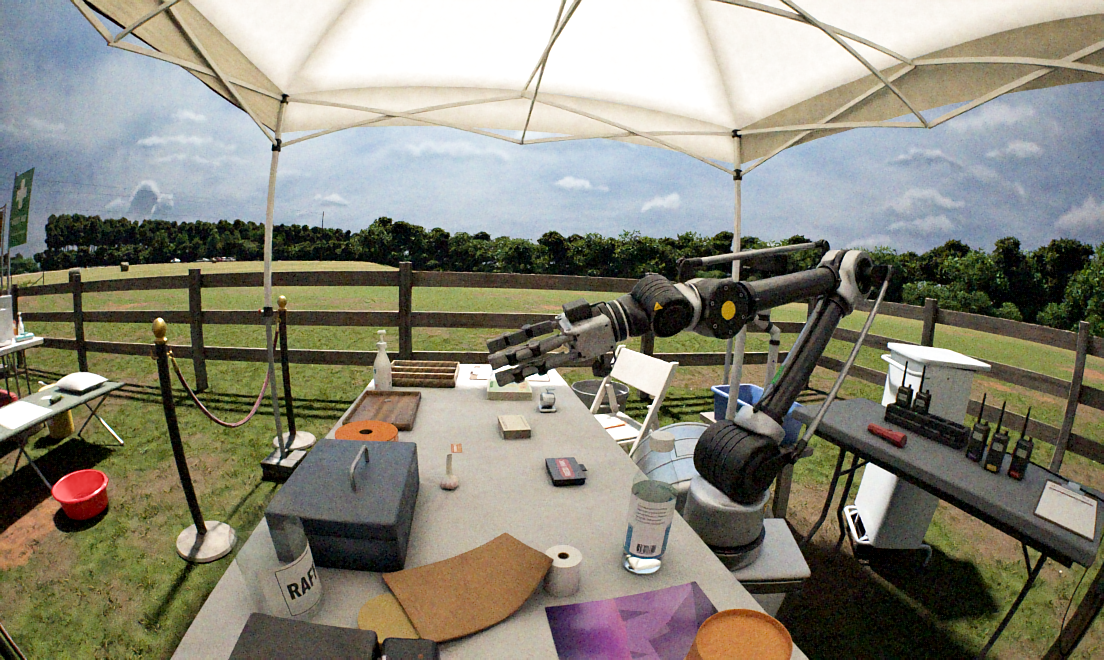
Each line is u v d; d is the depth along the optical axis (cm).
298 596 34.9
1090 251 1969.8
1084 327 95.4
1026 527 35.5
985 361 199.2
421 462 84.7
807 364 71.1
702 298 60.0
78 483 104.1
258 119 145.9
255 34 110.6
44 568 48.4
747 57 152.6
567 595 47.0
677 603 44.6
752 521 65.7
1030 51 35.3
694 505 71.7
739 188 221.5
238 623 31.2
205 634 27.1
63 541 69.7
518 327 365.2
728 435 71.0
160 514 124.2
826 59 121.6
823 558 135.2
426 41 154.4
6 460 79.2
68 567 60.1
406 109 186.6
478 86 190.2
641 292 61.0
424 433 101.0
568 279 367.1
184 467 113.9
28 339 126.2
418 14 139.3
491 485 77.3
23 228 130.7
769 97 172.3
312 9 116.8
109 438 170.1
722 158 222.3
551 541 59.9
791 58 134.5
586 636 39.6
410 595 42.6
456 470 82.6
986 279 4427.4
